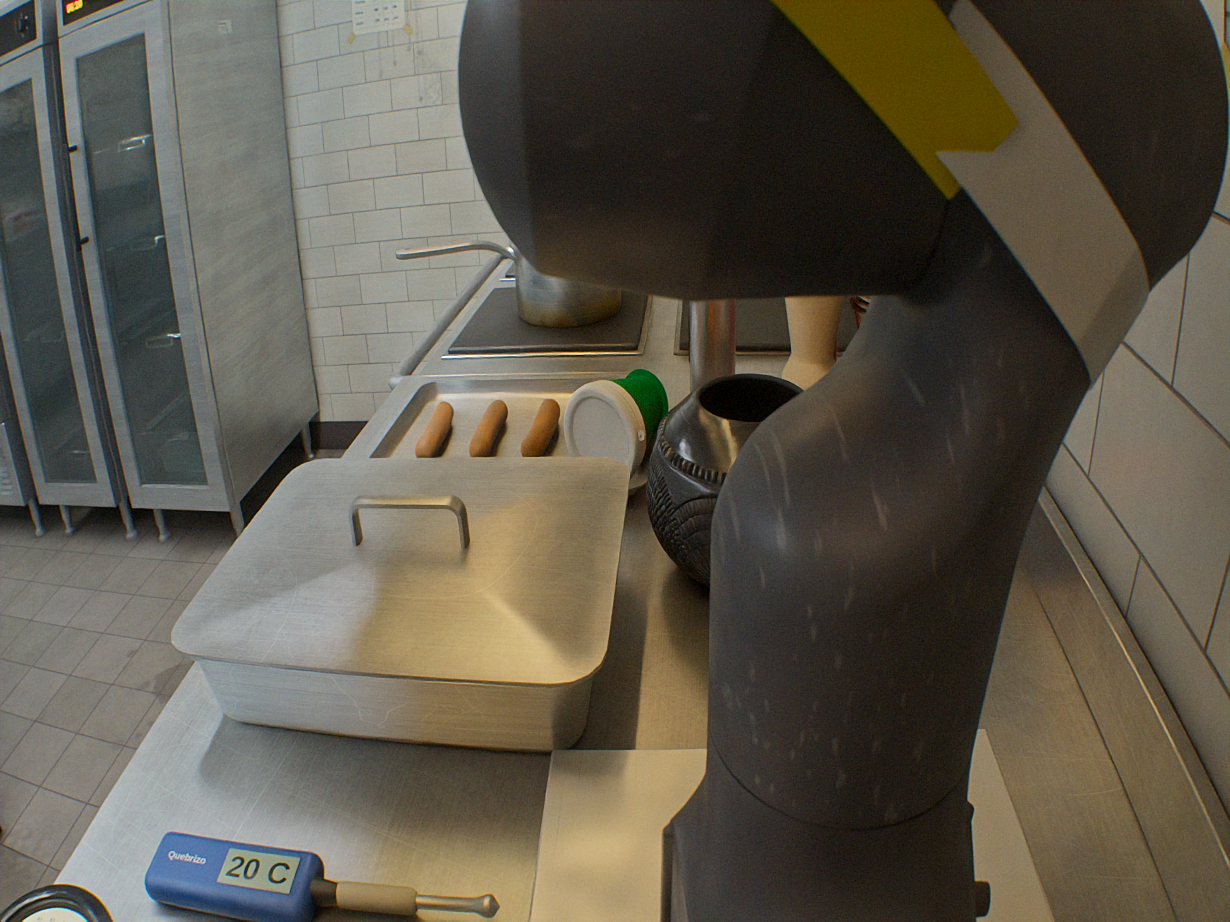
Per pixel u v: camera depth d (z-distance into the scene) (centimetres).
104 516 287.2
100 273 225.6
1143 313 46.5
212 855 42.2
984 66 17.2
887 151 18.1
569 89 17.8
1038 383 20.3
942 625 22.8
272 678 51.6
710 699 29.9
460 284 296.1
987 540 22.0
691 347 95.6
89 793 167.4
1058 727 49.9
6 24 195.5
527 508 64.0
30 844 150.8
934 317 22.7
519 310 127.9
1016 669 55.4
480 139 19.9
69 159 206.7
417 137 277.7
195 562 257.2
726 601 26.6
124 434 245.8
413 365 125.4
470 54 19.4
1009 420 20.8
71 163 212.3
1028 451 21.0
